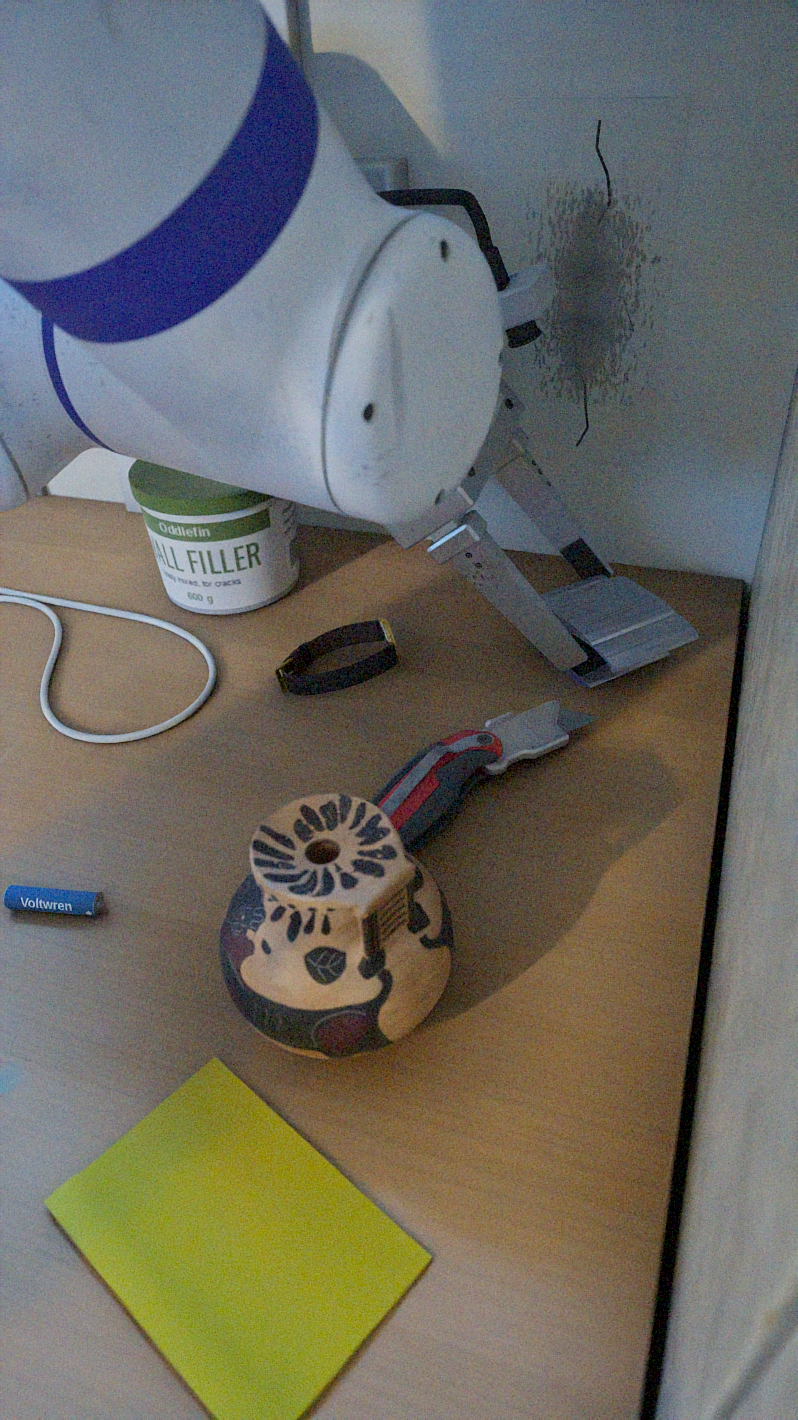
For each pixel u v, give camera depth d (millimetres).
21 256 216
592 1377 264
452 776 438
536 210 508
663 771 464
